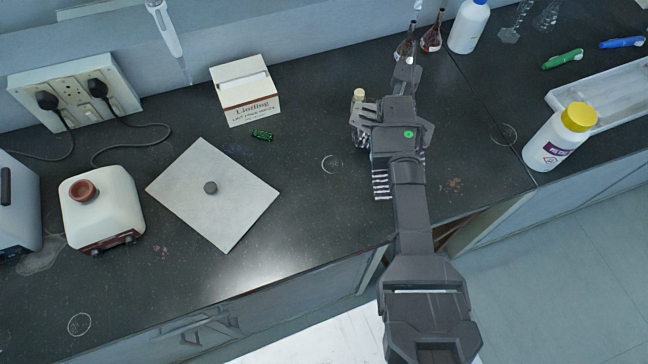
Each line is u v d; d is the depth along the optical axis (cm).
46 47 82.0
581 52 106.0
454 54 106.7
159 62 89.3
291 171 88.7
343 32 101.9
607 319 159.5
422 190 51.8
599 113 98.8
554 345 154.3
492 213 125.5
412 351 38.6
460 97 100.1
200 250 79.8
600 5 117.8
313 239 81.7
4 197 70.7
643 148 95.0
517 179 89.8
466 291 44.5
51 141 90.1
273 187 86.8
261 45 95.8
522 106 99.4
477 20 96.4
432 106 98.4
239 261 79.1
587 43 110.4
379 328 78.8
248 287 76.8
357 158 90.9
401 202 50.8
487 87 101.9
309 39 99.7
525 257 170.2
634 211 182.0
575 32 112.2
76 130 91.7
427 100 99.3
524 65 105.8
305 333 77.9
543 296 162.8
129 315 73.8
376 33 106.6
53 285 75.7
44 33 83.8
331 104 97.6
